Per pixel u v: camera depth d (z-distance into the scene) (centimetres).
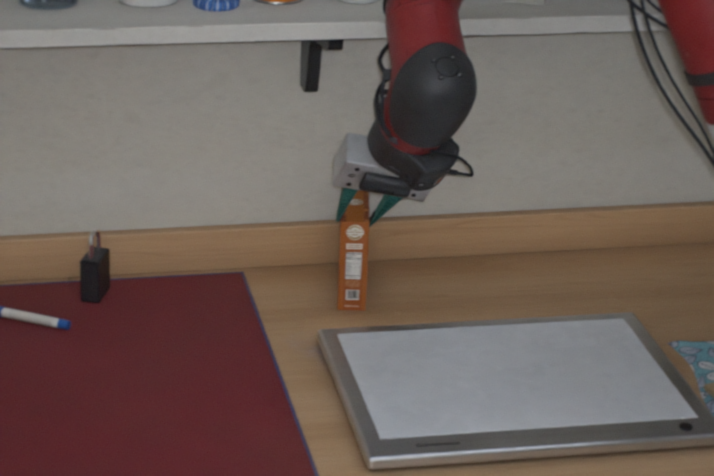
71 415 197.0
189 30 201.2
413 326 217.4
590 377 206.5
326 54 228.7
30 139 224.6
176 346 213.7
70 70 222.0
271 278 233.8
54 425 194.7
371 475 188.2
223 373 207.7
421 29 192.5
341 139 234.1
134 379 205.4
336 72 230.0
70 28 198.3
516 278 236.9
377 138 200.0
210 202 233.7
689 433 195.3
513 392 202.3
